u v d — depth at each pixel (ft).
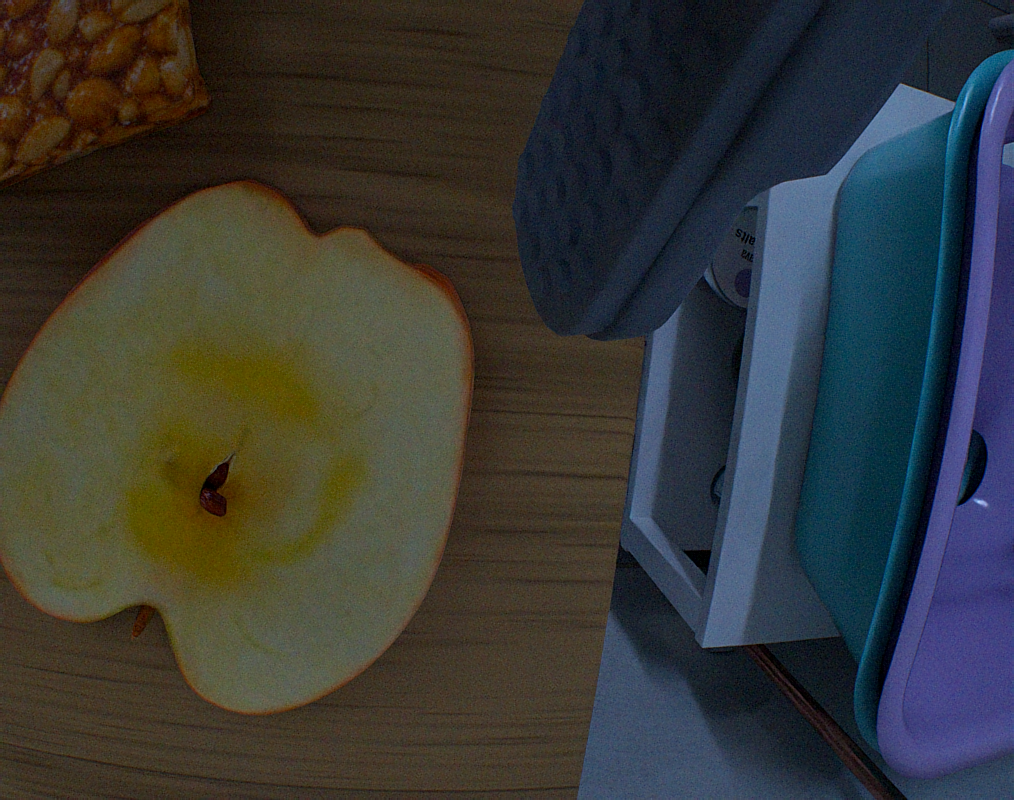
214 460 0.370
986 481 2.050
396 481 0.388
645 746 2.149
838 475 1.776
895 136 1.708
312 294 0.364
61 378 0.348
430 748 0.443
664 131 0.179
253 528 0.380
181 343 0.356
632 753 2.111
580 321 0.240
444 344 0.379
